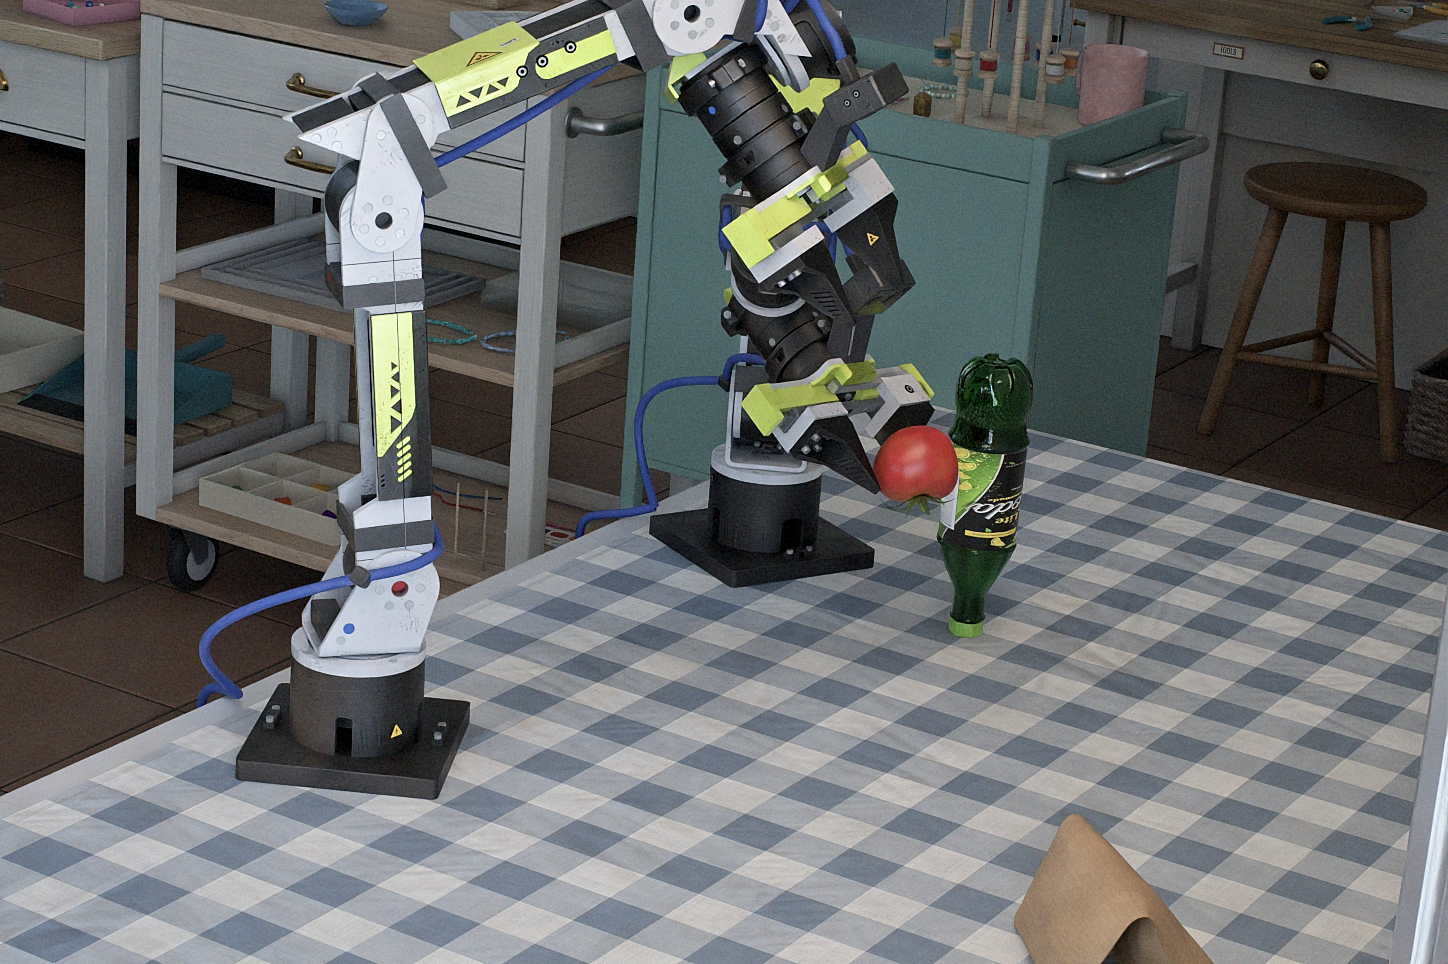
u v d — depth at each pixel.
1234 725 2.397
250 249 4.539
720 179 2.176
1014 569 2.689
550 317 4.045
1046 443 3.027
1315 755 2.352
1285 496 2.924
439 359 4.132
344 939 1.971
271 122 4.185
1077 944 1.937
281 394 4.850
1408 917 1.330
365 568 2.168
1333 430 5.684
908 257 3.738
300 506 4.420
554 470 5.179
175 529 4.526
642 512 2.741
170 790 2.159
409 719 2.209
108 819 2.110
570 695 2.364
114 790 2.153
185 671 4.280
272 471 4.614
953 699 2.408
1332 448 5.581
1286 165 5.610
